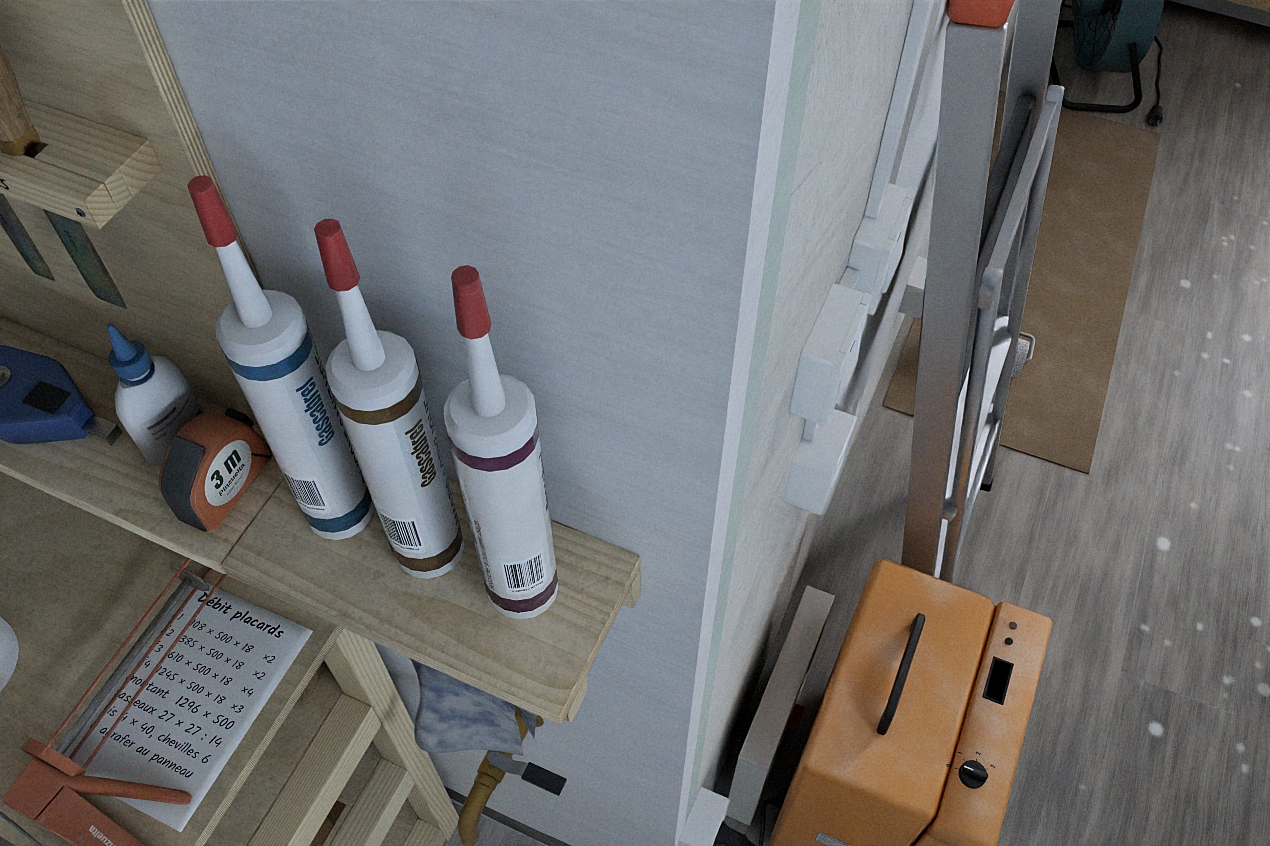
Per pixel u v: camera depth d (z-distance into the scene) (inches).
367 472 25.75
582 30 17.08
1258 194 101.24
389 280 24.97
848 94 24.02
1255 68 112.36
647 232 20.09
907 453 84.00
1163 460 83.81
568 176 19.81
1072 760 70.26
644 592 32.23
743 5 15.52
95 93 22.99
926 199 64.15
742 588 40.30
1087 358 89.38
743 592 41.22
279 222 25.03
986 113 39.09
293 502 31.24
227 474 30.11
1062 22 115.42
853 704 54.44
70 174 22.83
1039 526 80.35
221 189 24.80
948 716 54.10
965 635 56.63
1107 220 98.72
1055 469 83.26
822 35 19.11
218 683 39.92
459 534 29.64
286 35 20.01
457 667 28.41
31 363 32.59
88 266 26.48
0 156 23.16
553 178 20.02
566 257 21.64
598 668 38.80
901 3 26.90
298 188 23.66
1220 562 78.70
